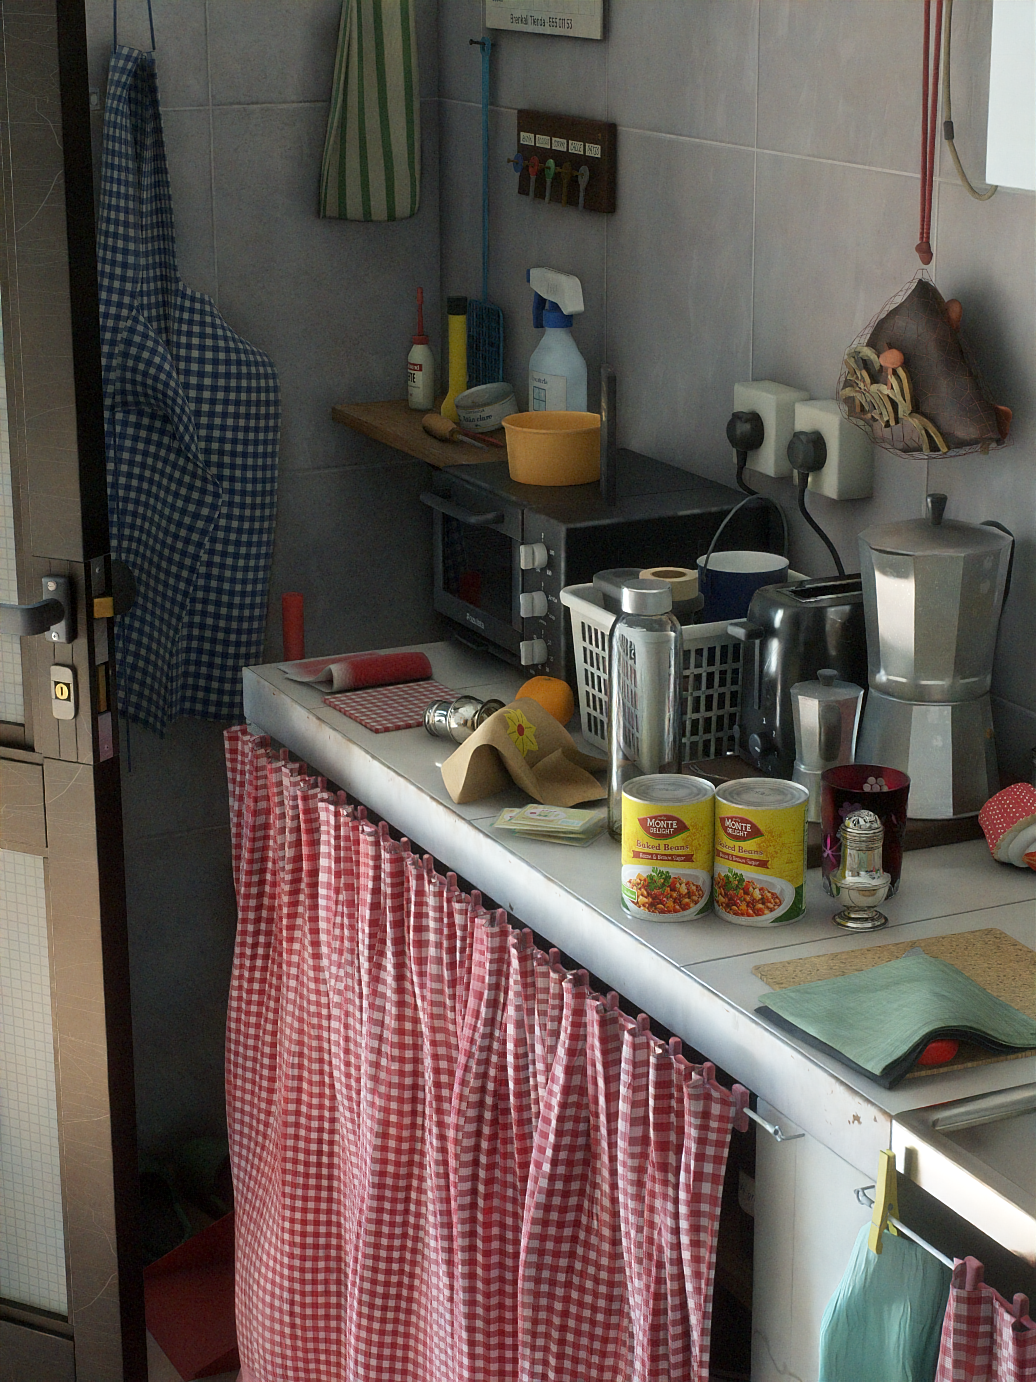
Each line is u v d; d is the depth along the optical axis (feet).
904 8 8.414
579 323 10.638
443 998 8.126
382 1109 8.546
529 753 8.462
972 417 8.030
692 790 7.378
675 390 10.016
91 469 8.923
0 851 9.540
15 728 9.333
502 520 9.350
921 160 8.136
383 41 11.142
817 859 7.734
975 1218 5.882
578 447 9.495
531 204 10.883
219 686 11.448
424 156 11.588
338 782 9.037
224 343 11.102
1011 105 6.039
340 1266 9.407
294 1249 9.405
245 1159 9.739
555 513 9.113
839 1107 6.373
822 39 8.847
